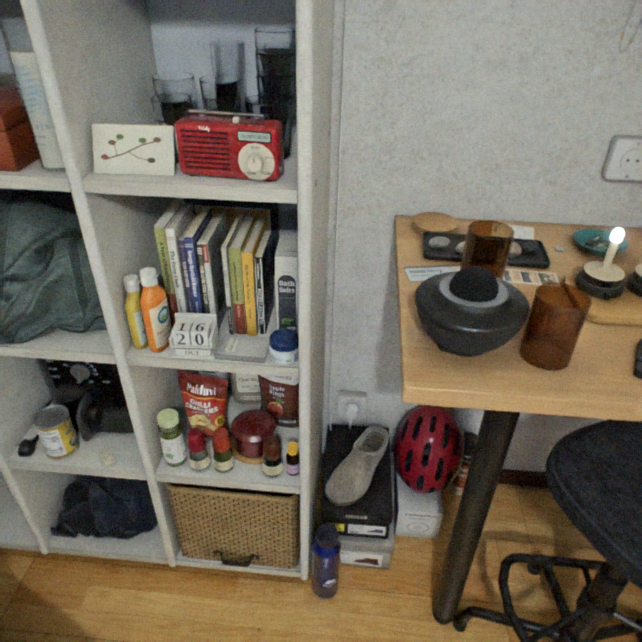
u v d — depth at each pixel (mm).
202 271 1036
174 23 1056
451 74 1078
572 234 1181
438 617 1379
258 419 1279
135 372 1101
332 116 1147
